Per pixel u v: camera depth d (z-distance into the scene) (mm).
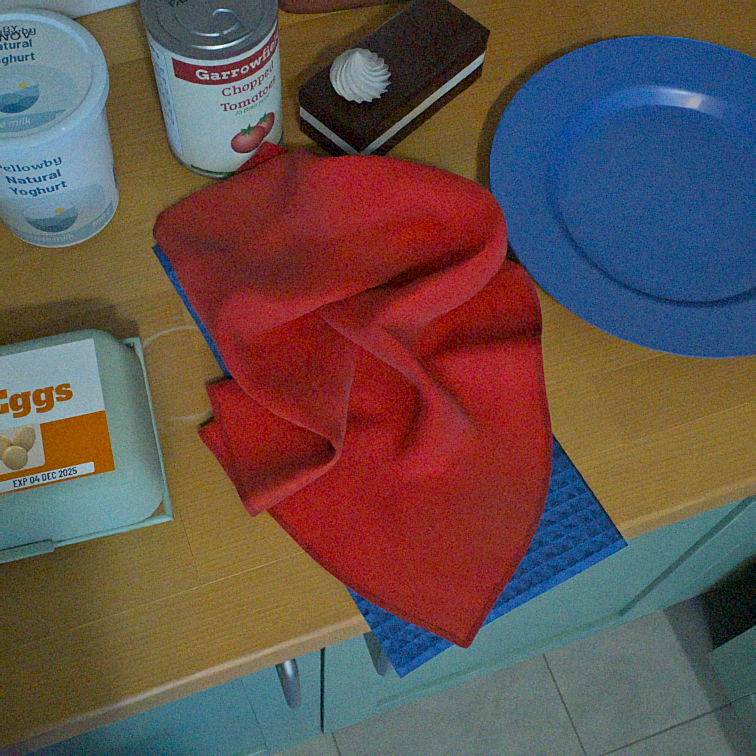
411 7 665
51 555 540
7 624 523
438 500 560
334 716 1115
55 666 516
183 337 600
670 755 1384
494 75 699
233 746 1103
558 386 599
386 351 557
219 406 570
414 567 542
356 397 584
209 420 578
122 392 508
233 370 562
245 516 555
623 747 1385
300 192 596
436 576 541
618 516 566
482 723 1389
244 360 568
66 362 511
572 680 1420
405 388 580
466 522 556
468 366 583
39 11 555
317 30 708
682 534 927
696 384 604
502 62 704
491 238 575
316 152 663
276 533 551
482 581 542
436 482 565
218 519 553
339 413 559
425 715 1390
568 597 1015
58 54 545
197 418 578
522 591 542
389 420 577
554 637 1231
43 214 582
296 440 564
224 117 598
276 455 558
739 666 1216
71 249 621
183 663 520
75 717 506
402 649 527
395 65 643
